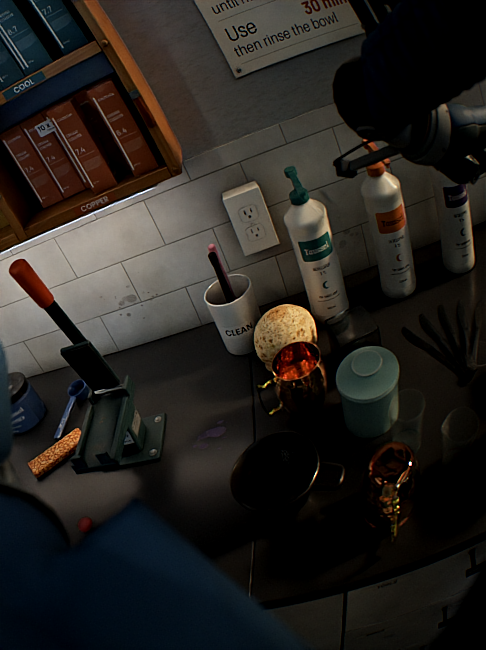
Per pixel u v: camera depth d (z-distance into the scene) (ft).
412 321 2.061
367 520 1.469
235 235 2.879
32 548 0.744
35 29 2.291
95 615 0.602
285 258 2.831
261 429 2.309
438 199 1.891
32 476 3.092
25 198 3.021
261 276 2.963
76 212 2.709
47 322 3.739
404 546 1.269
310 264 2.384
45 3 2.127
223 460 2.315
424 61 0.659
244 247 2.779
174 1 2.226
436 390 1.658
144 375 3.279
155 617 0.549
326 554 1.525
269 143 2.478
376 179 2.016
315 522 1.684
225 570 1.797
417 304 2.108
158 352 3.388
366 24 1.609
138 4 2.308
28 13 2.322
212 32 2.244
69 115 2.446
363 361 1.783
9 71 2.553
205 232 2.943
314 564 1.529
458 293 1.898
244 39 2.196
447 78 0.634
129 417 2.542
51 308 2.430
